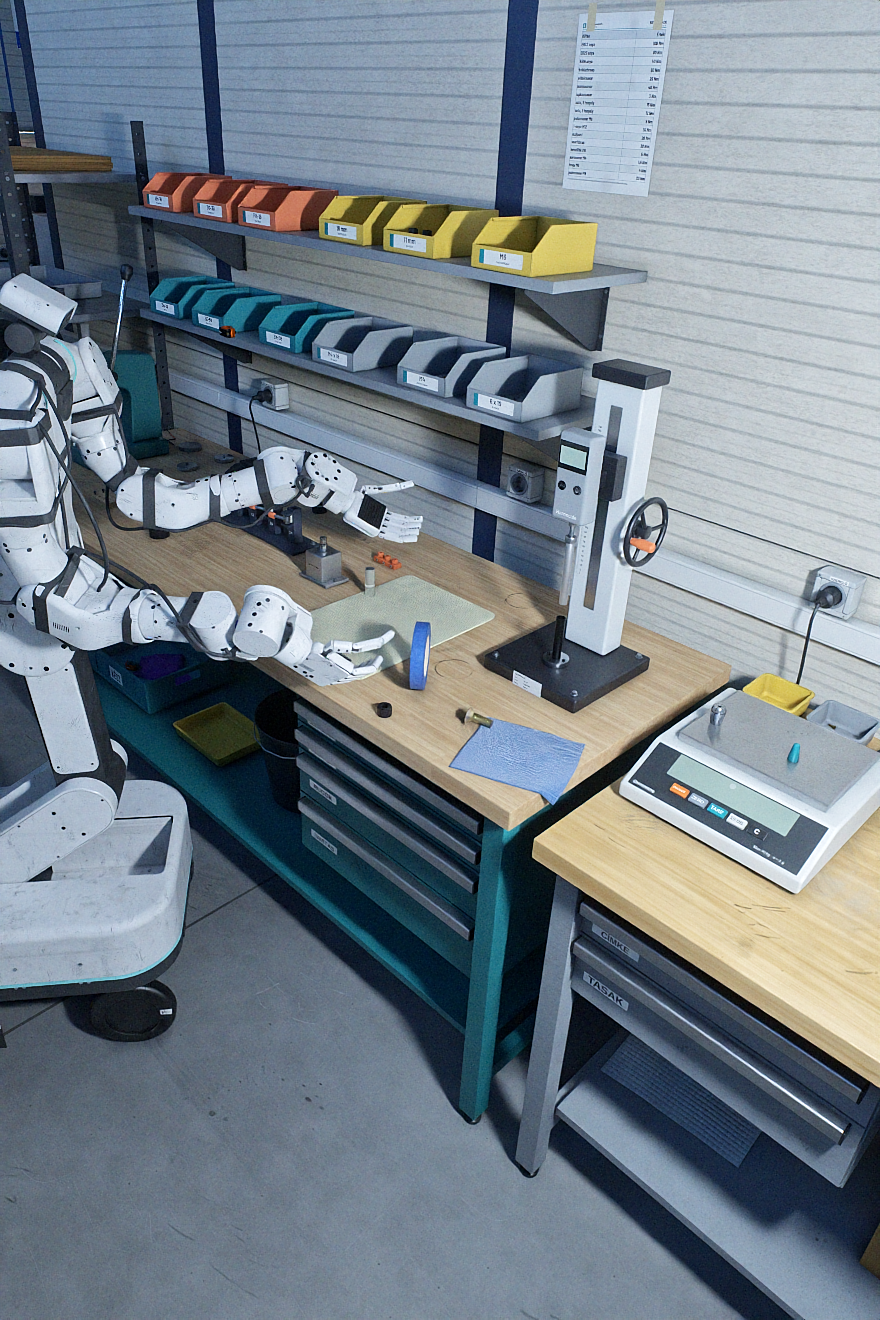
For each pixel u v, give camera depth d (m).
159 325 3.004
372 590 2.078
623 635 1.987
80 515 2.426
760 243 1.664
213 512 1.899
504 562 2.390
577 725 1.679
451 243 1.864
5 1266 1.680
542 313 2.047
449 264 1.802
